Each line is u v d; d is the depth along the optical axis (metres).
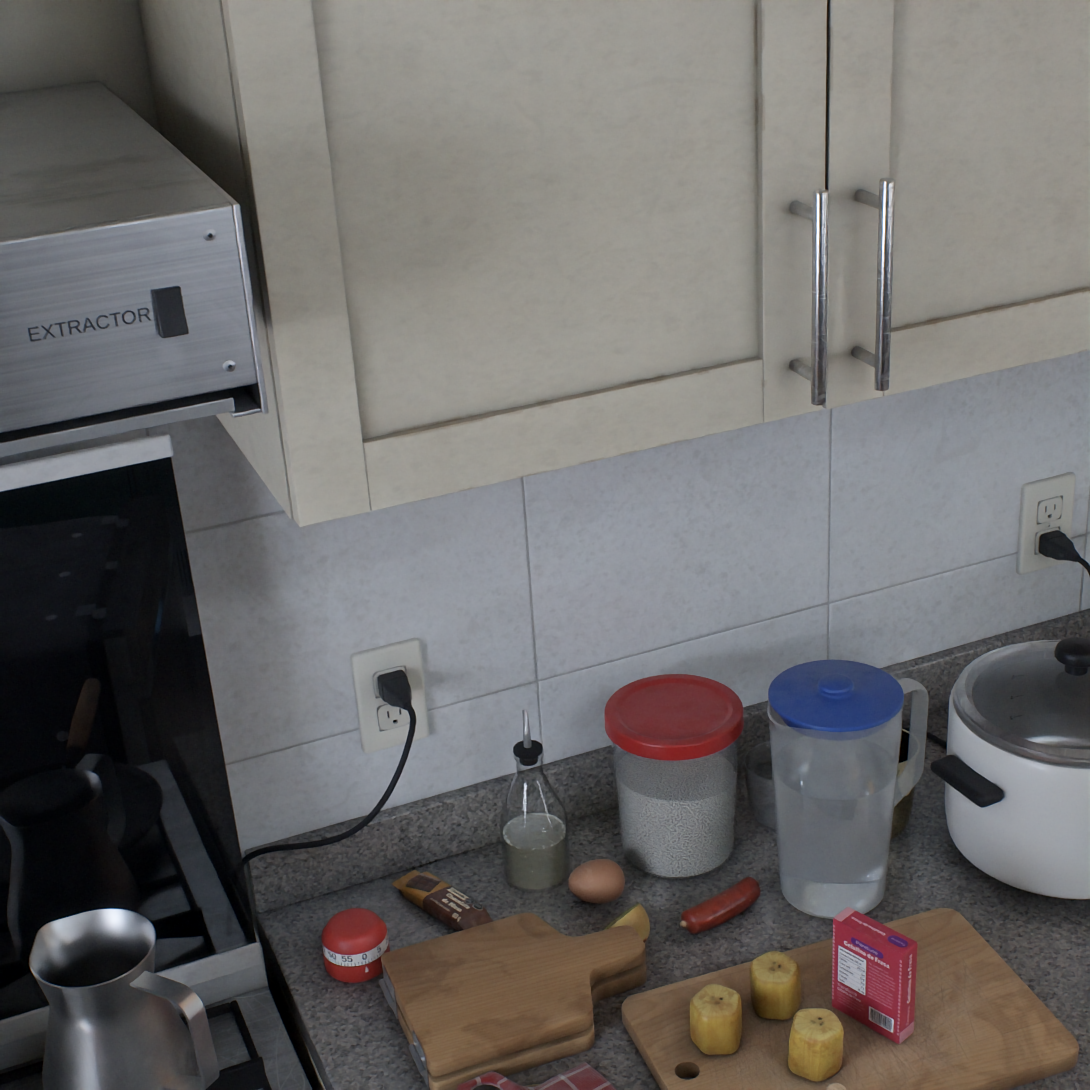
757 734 1.900
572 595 1.754
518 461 1.296
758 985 1.500
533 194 1.224
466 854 1.801
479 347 1.254
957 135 1.347
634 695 1.748
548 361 1.281
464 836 1.794
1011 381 1.874
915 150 1.337
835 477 1.830
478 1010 1.519
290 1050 1.607
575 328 1.280
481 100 1.182
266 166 1.133
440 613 1.700
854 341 1.375
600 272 1.270
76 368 0.984
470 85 1.175
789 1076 1.456
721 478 1.771
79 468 1.413
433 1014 1.518
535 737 1.806
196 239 0.982
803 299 1.340
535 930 1.615
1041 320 1.442
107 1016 1.407
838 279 1.346
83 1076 1.418
